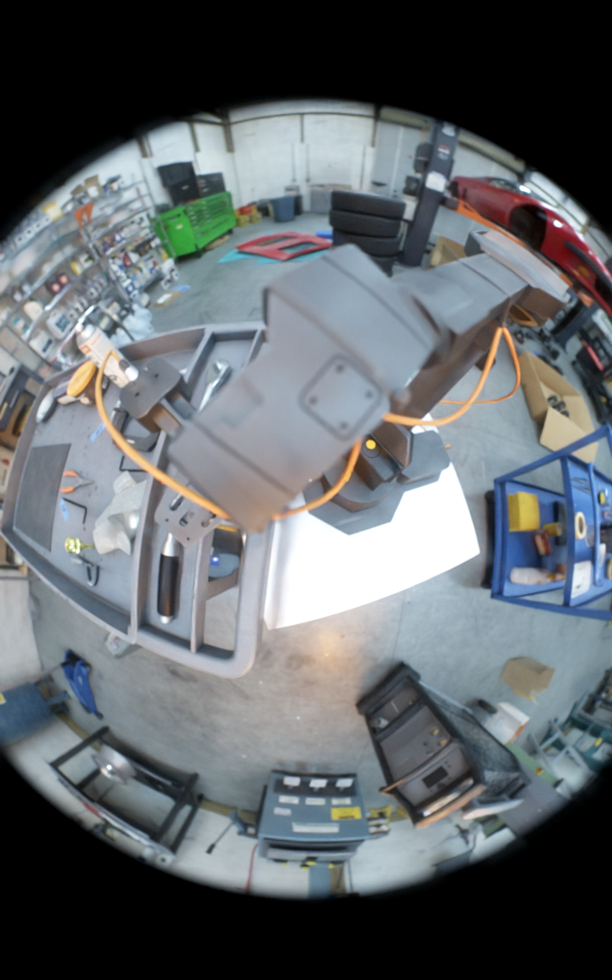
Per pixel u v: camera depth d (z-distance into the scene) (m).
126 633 0.260
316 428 0.072
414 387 0.230
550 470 1.188
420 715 0.570
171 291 1.616
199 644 0.273
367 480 0.334
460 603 1.027
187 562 0.312
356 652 0.993
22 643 0.647
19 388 0.566
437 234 2.581
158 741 0.784
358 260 0.053
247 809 0.599
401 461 0.271
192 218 1.174
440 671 0.942
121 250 0.898
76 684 0.696
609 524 0.348
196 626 0.269
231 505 0.078
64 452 0.397
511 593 0.839
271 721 0.894
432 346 0.068
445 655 0.964
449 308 0.066
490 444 1.222
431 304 0.059
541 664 0.692
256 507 0.080
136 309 1.326
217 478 0.075
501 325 0.084
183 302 1.600
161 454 0.322
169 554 0.288
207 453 0.071
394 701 0.759
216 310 1.518
